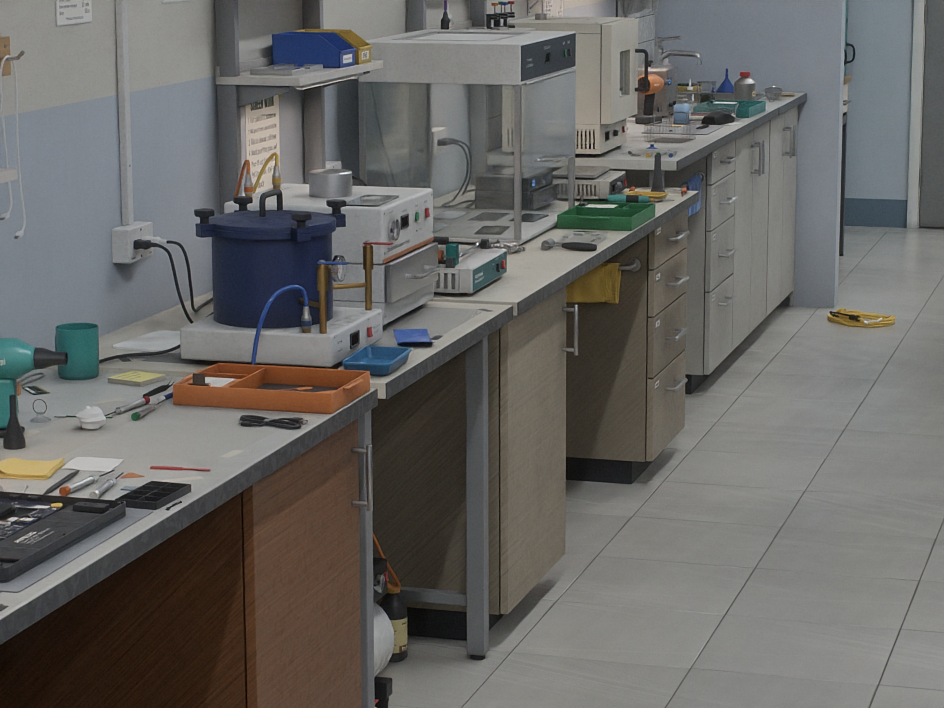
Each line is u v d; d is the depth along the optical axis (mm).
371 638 4446
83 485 3541
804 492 6656
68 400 4157
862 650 5272
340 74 5442
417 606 5355
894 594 5691
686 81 9582
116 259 4799
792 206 9443
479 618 5187
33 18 4419
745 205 8412
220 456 3741
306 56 5488
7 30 4324
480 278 5254
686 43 9553
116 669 3899
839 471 6892
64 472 3642
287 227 4409
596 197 6776
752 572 5883
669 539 6177
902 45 11678
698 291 7864
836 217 9512
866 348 8739
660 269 6685
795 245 9579
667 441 6903
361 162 6004
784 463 6991
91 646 3904
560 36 6204
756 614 5537
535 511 5486
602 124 7170
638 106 8617
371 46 5669
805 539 6172
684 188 6965
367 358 4498
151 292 4993
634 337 6657
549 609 5585
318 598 4094
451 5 6925
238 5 5371
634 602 5632
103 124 4729
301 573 4006
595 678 5091
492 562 5284
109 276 4792
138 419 4006
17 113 4277
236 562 3801
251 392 4074
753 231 8599
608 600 5648
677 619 5500
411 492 5308
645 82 7403
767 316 9399
